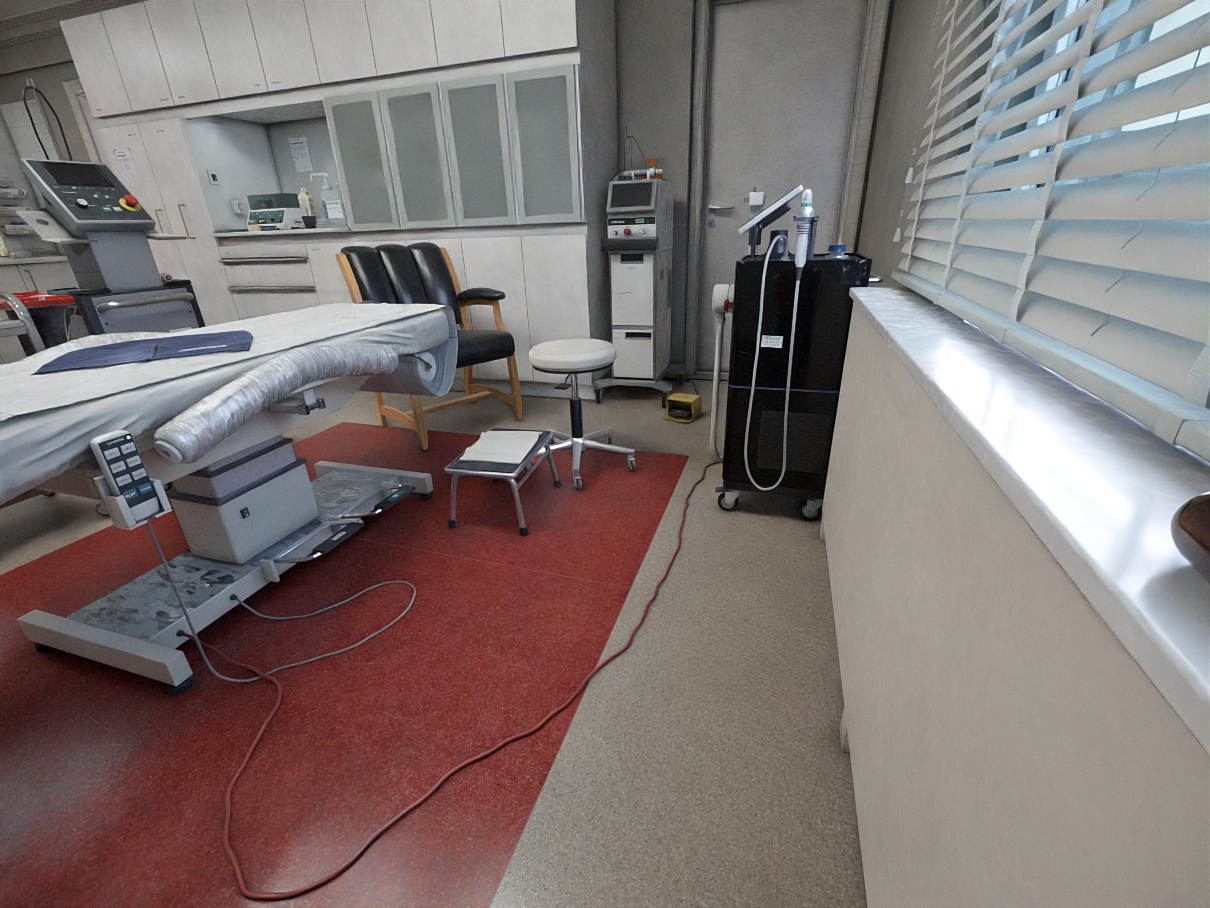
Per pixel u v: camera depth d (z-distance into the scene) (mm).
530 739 1083
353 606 1491
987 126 919
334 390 1592
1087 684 309
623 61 2940
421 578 1600
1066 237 627
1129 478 382
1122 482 377
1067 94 650
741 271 1551
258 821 951
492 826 928
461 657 1298
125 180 3546
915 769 589
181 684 1226
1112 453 421
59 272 4542
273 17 2809
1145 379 460
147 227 2049
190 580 1465
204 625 1376
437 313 1944
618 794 972
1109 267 562
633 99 2997
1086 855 296
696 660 1262
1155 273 462
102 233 1943
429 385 2108
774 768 1007
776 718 1108
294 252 3352
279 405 1353
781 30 2840
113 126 3444
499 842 904
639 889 832
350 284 2575
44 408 924
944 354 733
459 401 2875
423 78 2724
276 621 1445
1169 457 411
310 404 1352
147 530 1927
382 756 1060
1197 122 454
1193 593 267
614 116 3008
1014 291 773
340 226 3236
